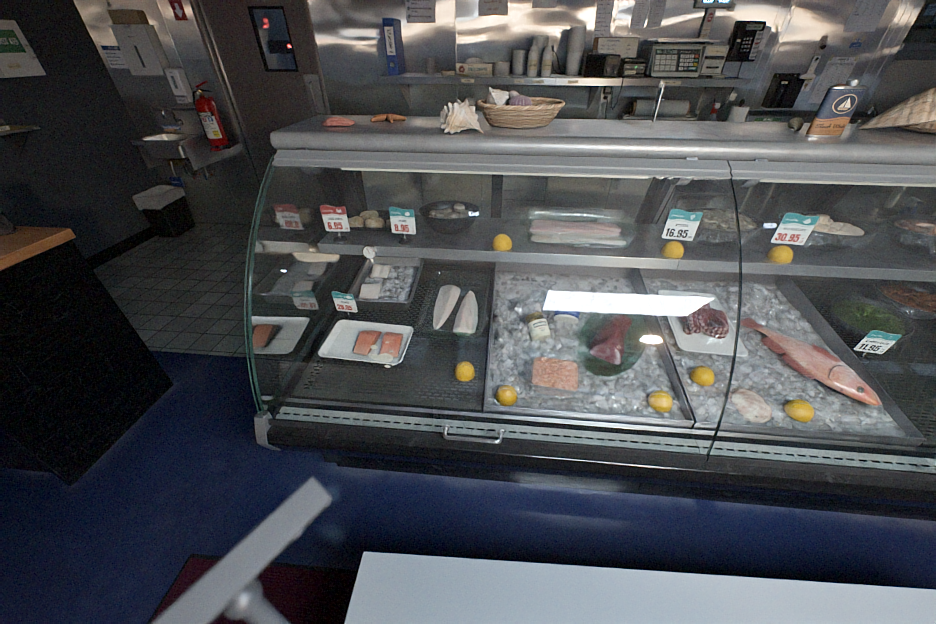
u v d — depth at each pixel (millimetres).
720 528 1416
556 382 1111
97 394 1624
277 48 4367
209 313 2536
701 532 1404
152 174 3482
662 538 1387
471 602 645
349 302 1372
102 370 1639
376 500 1501
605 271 1622
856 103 944
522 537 1389
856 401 1131
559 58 2710
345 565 1314
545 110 1038
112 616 1196
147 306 2602
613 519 1442
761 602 646
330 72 2903
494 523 1429
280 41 4323
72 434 1536
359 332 1359
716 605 642
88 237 2977
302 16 2742
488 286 1575
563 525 1424
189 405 1893
